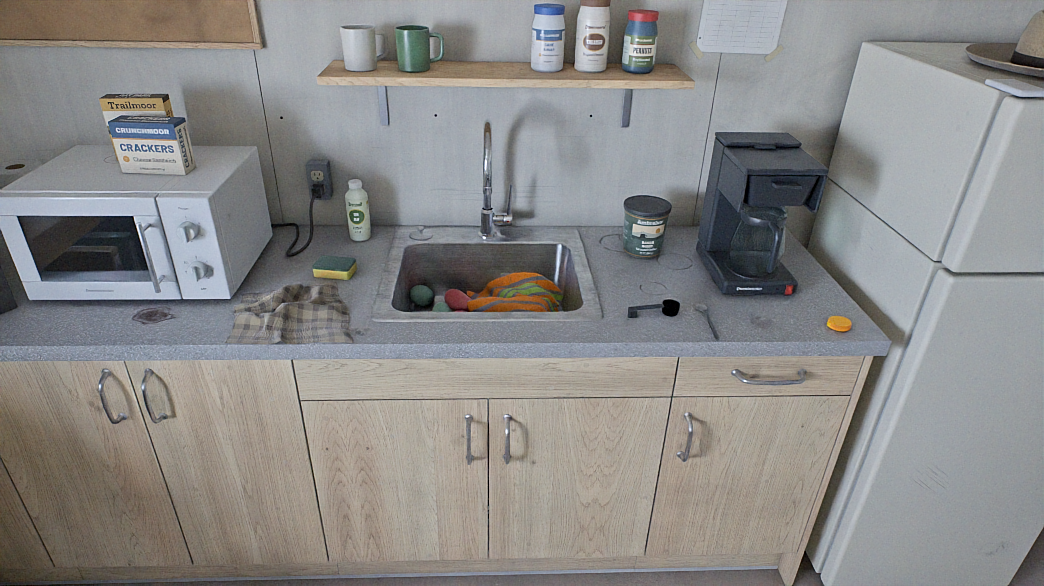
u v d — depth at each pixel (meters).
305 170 1.879
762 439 1.678
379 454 1.651
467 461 1.620
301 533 1.781
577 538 1.836
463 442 1.642
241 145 1.836
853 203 1.775
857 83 1.754
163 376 1.506
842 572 1.882
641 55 1.631
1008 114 1.247
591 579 1.989
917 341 1.512
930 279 1.479
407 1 1.670
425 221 1.972
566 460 1.687
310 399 1.556
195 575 1.946
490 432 1.629
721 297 1.643
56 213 1.435
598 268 1.762
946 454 1.665
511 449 1.660
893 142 1.600
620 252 1.847
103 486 1.667
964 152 1.362
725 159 1.609
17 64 1.707
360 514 1.754
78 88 1.743
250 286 1.641
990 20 1.750
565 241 1.895
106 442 1.596
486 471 1.695
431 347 1.448
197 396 1.538
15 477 1.641
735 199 1.545
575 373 1.549
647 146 1.884
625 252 1.847
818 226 1.962
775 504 1.799
